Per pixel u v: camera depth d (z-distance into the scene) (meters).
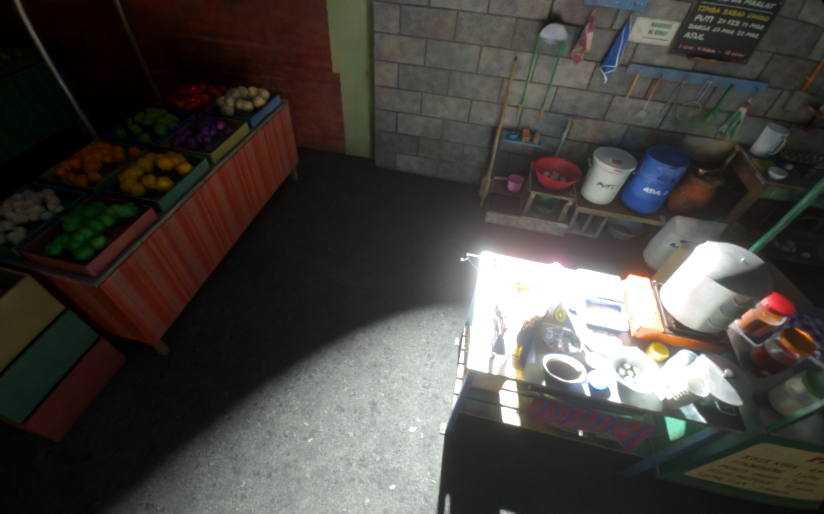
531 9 2.354
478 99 2.856
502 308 1.416
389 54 2.766
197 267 2.211
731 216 2.542
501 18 2.430
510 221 3.023
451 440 1.904
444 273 2.680
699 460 1.431
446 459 1.841
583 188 2.881
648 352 1.394
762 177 2.327
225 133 2.325
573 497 1.750
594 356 1.348
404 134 3.232
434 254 2.804
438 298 2.525
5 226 1.654
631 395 1.292
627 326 1.456
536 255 2.848
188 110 2.533
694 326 1.349
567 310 1.533
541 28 2.417
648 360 1.329
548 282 1.577
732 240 2.687
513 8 2.373
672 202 2.764
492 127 2.998
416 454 1.850
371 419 1.958
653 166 2.552
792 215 1.247
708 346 1.385
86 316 1.920
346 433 1.903
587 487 1.781
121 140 2.245
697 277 1.274
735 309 1.236
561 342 1.378
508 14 2.404
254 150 2.547
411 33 2.625
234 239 2.532
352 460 1.817
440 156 3.302
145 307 1.875
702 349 1.405
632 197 2.762
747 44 2.203
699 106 2.526
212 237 2.294
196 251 2.174
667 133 2.701
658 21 2.239
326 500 1.697
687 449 1.441
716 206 3.017
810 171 2.382
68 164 1.989
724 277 1.206
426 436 1.912
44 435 1.714
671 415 1.252
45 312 1.650
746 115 2.496
